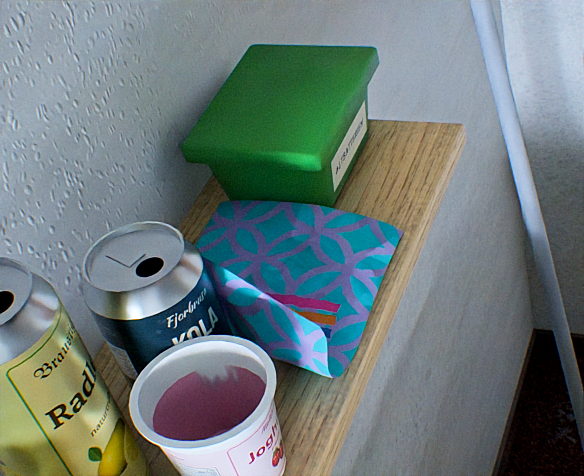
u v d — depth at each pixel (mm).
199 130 706
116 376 651
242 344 551
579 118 1660
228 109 718
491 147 1595
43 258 612
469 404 1624
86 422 510
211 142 693
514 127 1323
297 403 605
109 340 569
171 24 717
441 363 1449
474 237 1552
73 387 496
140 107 691
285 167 676
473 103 1472
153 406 553
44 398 484
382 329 643
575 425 1936
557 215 1822
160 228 574
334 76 722
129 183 688
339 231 686
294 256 676
